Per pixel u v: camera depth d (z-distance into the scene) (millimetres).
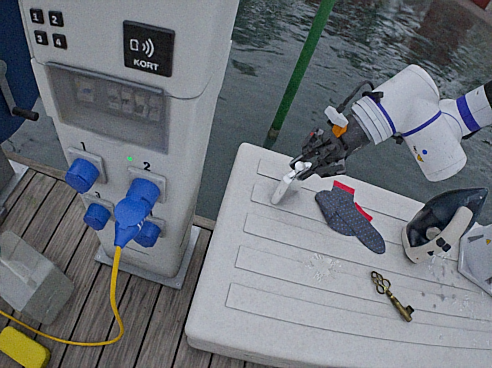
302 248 648
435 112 498
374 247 686
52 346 833
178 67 362
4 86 622
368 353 532
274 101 2605
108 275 1035
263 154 787
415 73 497
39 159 1739
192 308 529
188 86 388
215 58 426
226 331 511
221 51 458
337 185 776
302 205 714
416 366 527
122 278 1043
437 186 2483
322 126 2553
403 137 561
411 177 2455
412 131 524
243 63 2877
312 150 621
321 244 661
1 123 677
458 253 738
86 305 950
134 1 297
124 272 1058
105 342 870
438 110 502
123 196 658
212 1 298
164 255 893
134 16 313
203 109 483
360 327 560
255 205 688
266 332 524
